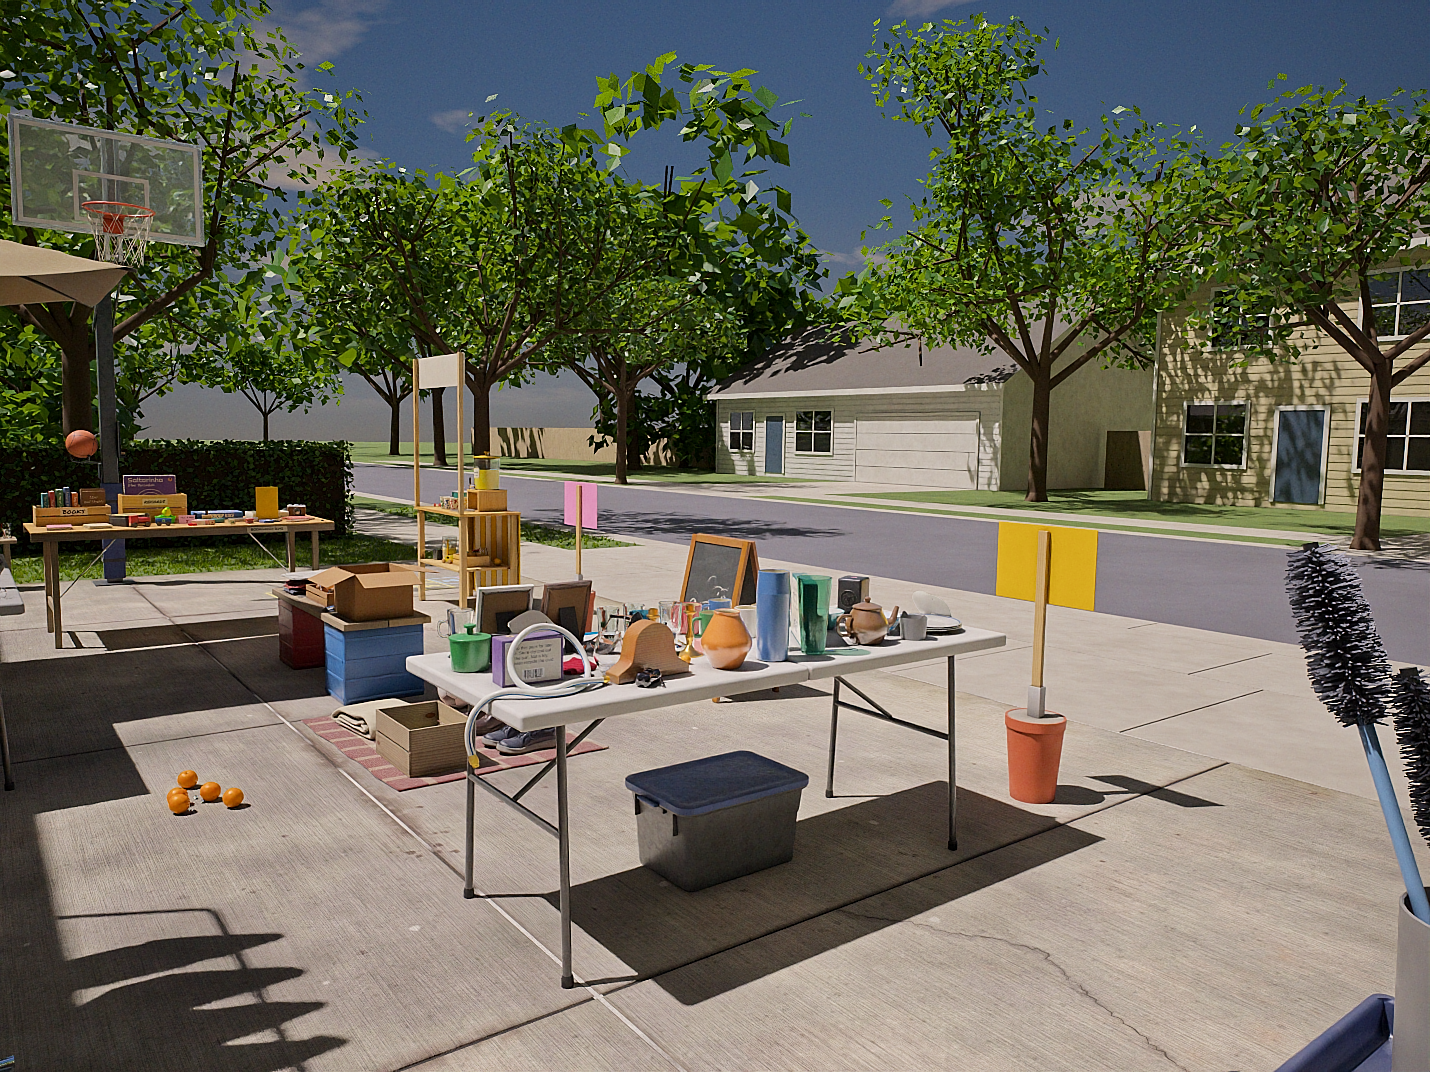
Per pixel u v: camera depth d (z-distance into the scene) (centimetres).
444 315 1640.6
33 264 495.0
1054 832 360.3
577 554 685.7
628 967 264.0
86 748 436.8
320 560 1085.0
